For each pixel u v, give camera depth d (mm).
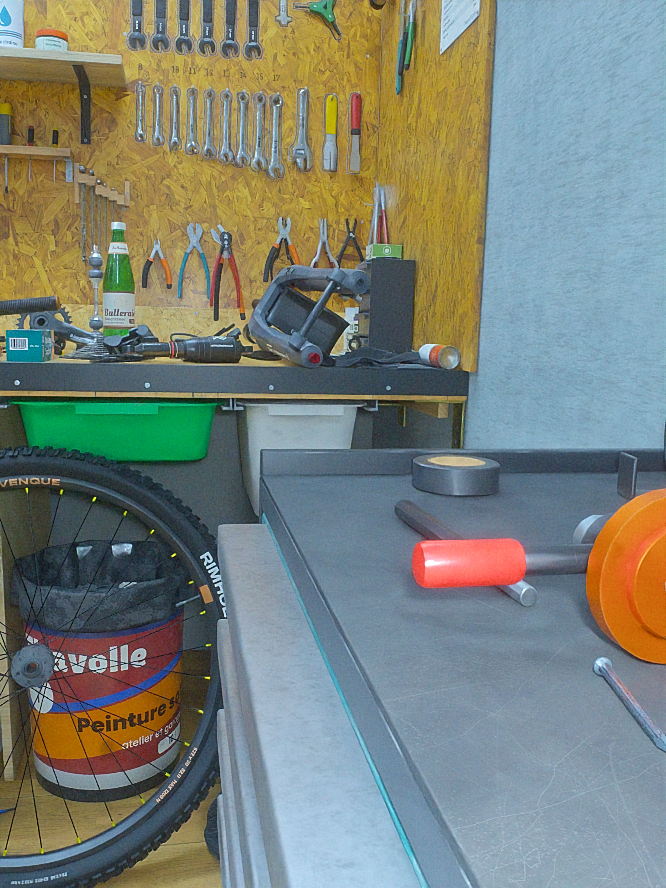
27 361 1314
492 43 1295
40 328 1667
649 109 865
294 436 1419
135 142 1913
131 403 1327
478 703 229
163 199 1947
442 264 1525
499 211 1286
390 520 447
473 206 1361
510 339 1245
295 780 234
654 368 862
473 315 1365
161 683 1471
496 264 1300
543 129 1125
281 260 2028
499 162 1284
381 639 275
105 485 1322
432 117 1582
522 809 177
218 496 2097
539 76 1135
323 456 581
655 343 860
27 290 1919
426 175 1623
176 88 1911
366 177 2037
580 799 181
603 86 961
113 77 1808
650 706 229
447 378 1415
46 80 1837
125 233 1943
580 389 1025
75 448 1351
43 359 1329
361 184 2037
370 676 245
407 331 1714
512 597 316
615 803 180
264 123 1965
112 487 1325
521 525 444
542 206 1131
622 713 224
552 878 154
